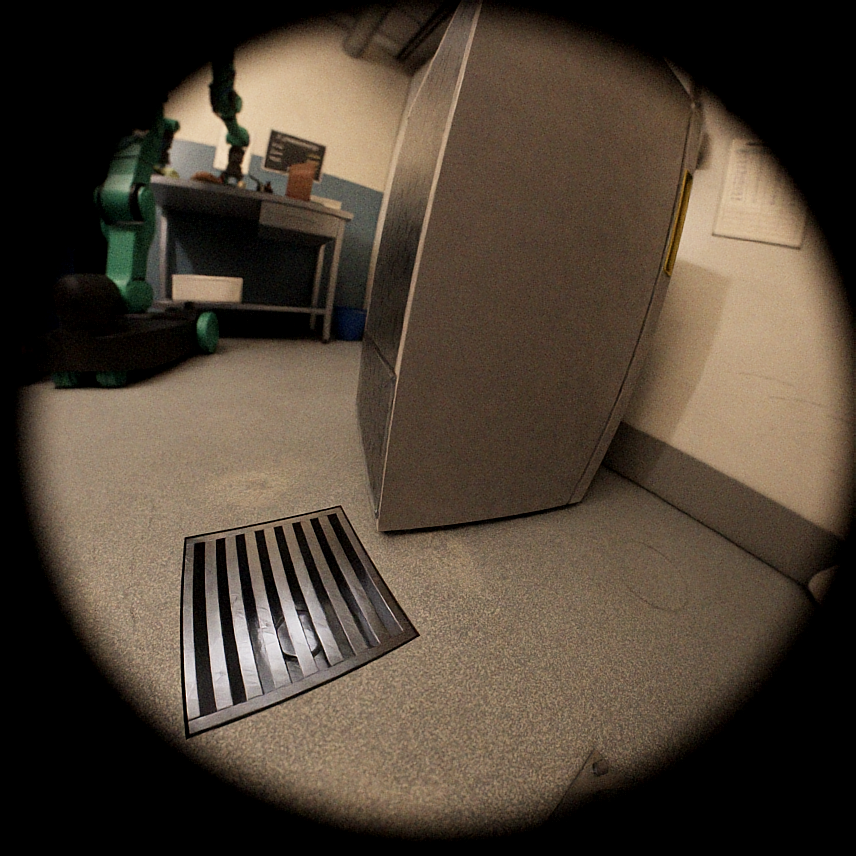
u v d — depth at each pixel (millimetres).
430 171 229
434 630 265
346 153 1504
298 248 1682
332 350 1518
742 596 323
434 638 256
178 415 527
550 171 228
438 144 210
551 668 232
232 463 441
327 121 1303
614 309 345
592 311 332
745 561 417
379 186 1778
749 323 440
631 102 202
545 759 144
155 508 290
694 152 260
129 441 387
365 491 476
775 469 415
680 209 311
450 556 379
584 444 455
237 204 1072
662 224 306
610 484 683
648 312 377
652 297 367
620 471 750
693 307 545
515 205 237
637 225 293
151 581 203
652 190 273
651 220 296
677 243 331
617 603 323
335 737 144
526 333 313
